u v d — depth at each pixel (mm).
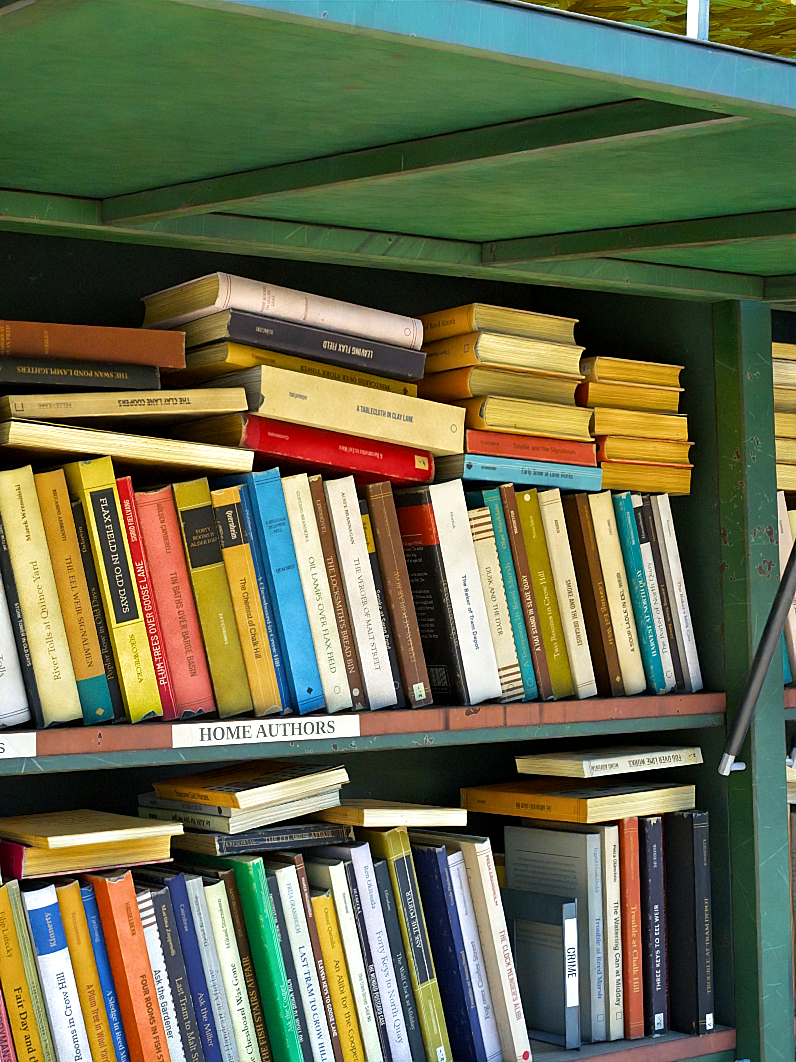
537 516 1933
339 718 1759
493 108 1096
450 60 843
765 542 2034
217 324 1764
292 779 1735
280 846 1768
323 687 1773
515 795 2046
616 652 1986
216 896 1708
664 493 2040
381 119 1145
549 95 1050
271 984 1717
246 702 1723
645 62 885
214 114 1148
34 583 1612
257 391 1764
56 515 1629
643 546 2010
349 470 1830
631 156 1249
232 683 1715
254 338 1761
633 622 1998
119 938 1633
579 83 884
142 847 1674
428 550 1855
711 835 2056
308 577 1770
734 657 2030
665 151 1223
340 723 1759
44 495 1626
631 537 1994
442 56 835
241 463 1740
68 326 1666
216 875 1727
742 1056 2014
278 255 1737
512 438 1921
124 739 1635
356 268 2164
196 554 1703
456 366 1926
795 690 2097
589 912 1964
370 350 1828
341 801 1900
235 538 1728
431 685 1895
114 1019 1652
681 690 2037
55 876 1668
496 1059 1873
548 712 1899
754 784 2007
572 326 1984
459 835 1895
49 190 1517
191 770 2010
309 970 1755
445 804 2193
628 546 1991
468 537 1875
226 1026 1709
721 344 2050
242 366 1775
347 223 1669
